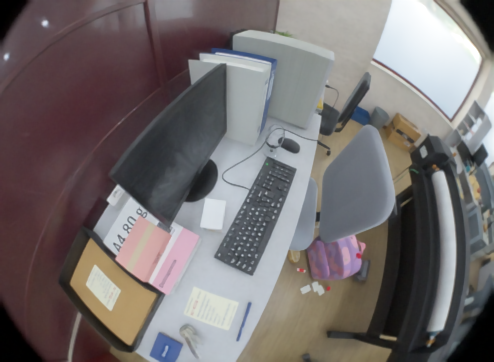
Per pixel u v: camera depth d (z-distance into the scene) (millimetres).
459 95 903
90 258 402
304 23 1459
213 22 723
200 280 455
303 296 1004
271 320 903
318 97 662
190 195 598
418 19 678
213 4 623
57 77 212
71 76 258
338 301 959
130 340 272
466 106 832
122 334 277
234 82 530
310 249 1121
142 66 507
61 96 255
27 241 184
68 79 253
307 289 1033
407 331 267
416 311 308
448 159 546
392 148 1961
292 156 740
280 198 603
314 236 1267
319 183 1544
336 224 602
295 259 1113
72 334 253
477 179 939
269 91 624
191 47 700
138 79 523
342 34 1355
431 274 369
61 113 279
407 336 241
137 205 516
